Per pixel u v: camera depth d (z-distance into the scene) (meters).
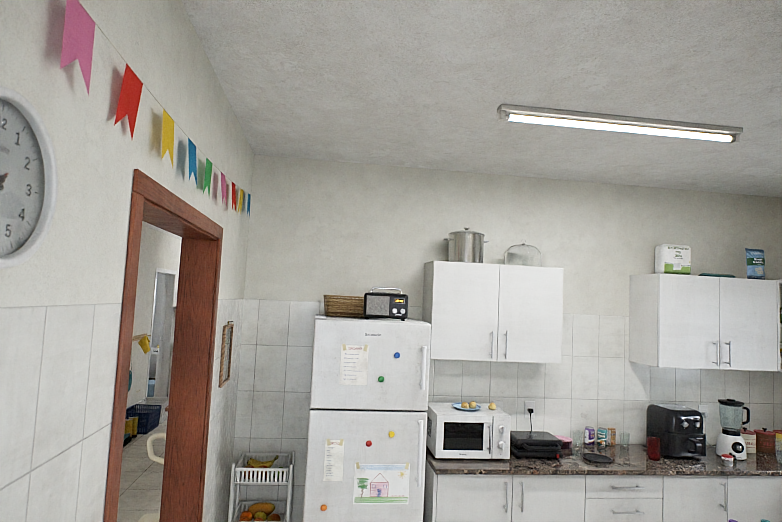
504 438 3.029
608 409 3.573
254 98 2.401
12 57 0.788
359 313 3.047
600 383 3.578
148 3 1.340
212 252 2.358
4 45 0.767
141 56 1.313
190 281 2.337
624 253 3.670
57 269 0.958
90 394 1.129
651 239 3.705
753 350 3.384
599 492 2.974
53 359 0.962
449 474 2.868
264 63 2.030
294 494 3.260
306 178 3.410
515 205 3.588
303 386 3.314
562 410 3.529
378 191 3.467
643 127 2.458
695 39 1.698
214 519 2.711
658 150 2.884
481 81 2.099
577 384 3.556
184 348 2.313
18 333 0.845
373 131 2.794
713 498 3.064
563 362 3.554
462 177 3.551
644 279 3.489
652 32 1.668
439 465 2.886
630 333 3.611
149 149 1.410
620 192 3.698
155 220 1.773
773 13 1.532
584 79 2.035
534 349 3.220
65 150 0.962
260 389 3.278
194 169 1.752
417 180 3.508
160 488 4.615
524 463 2.998
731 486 3.084
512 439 3.153
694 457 3.294
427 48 1.846
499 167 3.404
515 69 1.977
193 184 1.895
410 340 2.736
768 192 3.732
